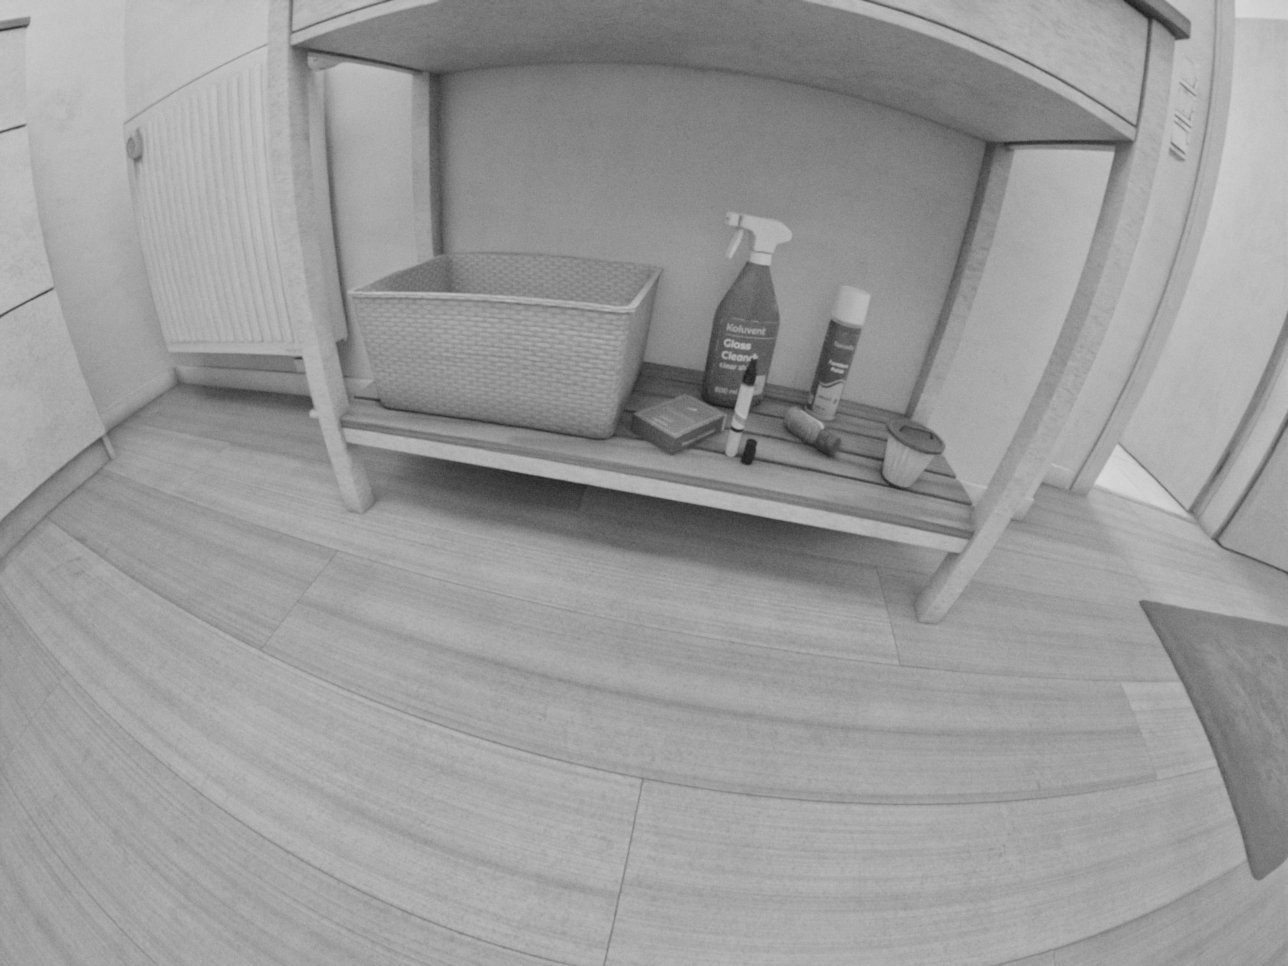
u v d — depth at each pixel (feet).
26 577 1.432
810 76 1.402
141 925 0.608
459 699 1.533
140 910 0.644
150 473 2.326
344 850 1.048
